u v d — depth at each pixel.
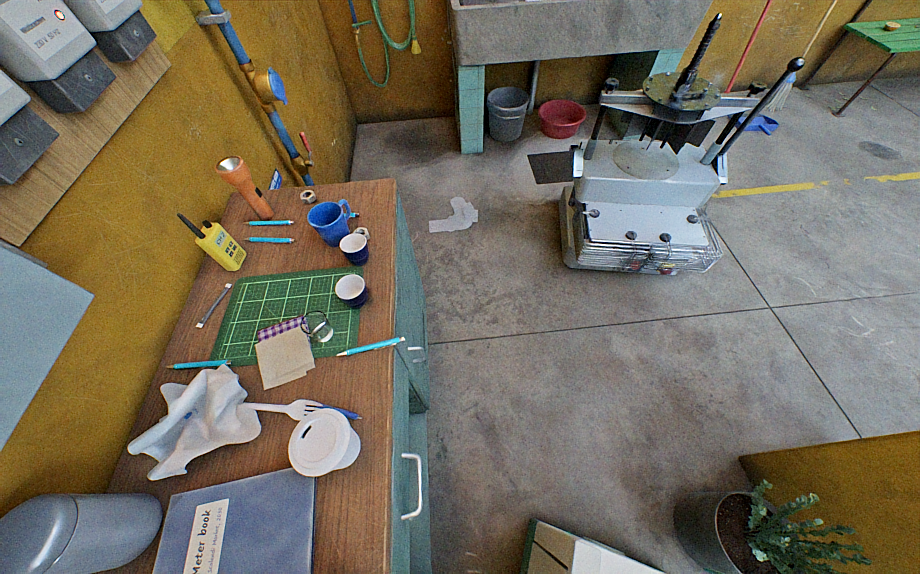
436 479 1.223
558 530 0.767
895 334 1.475
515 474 1.224
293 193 0.947
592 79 2.428
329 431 0.490
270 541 0.494
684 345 1.478
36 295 0.374
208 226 0.721
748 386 1.372
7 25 0.431
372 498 0.535
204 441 0.575
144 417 0.616
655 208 1.536
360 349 0.665
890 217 1.851
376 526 0.514
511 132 2.286
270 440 0.588
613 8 1.628
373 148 2.356
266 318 0.721
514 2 1.597
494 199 2.031
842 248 1.744
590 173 1.482
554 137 2.339
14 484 0.445
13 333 0.352
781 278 1.654
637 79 2.078
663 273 1.613
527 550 1.030
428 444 1.289
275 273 0.791
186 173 0.797
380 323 0.709
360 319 0.716
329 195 0.937
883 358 1.418
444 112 2.524
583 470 1.225
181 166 0.784
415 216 1.972
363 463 0.563
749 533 0.943
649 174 1.460
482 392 1.392
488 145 2.333
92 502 0.441
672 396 1.359
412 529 1.060
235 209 0.918
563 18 1.643
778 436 1.266
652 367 1.428
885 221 1.836
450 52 2.187
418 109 2.485
